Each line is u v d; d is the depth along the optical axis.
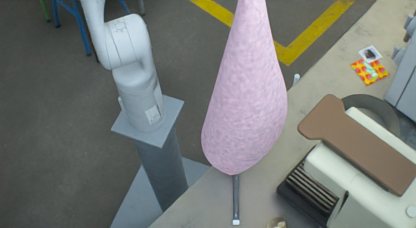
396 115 0.971
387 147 0.678
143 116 1.075
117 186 1.893
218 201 0.895
